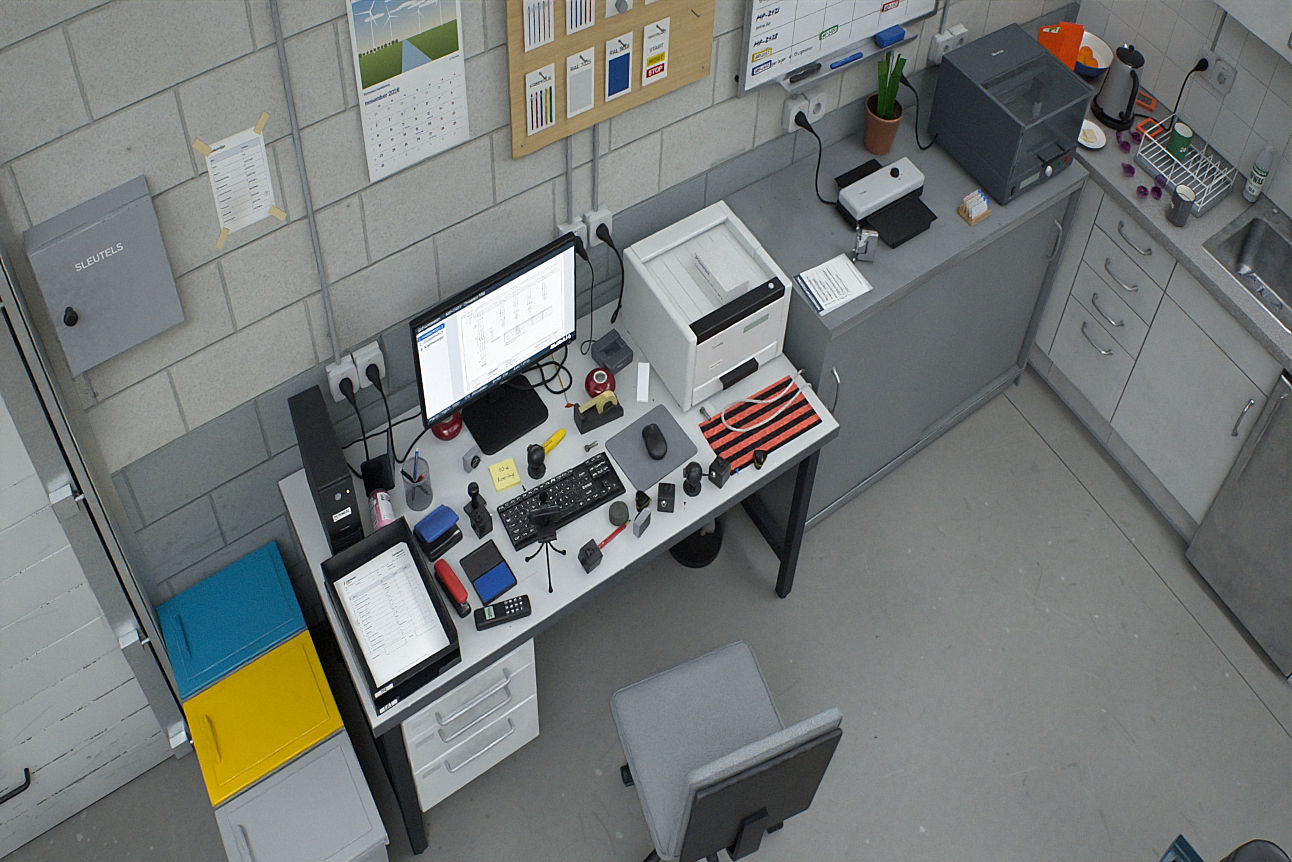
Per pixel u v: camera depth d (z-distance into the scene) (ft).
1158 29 12.387
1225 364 11.082
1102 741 11.024
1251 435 10.886
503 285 9.147
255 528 9.848
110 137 6.938
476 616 8.777
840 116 11.774
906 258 10.800
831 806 10.596
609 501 9.601
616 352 10.473
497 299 9.189
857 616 11.898
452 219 9.272
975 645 11.705
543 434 10.024
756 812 8.321
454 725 9.168
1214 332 11.097
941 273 10.992
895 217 11.013
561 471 9.780
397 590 8.718
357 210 8.599
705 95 10.310
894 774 10.804
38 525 8.043
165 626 9.353
